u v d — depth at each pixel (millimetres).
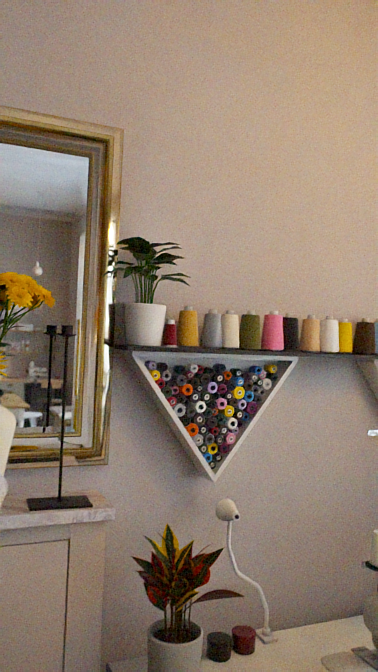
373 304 1962
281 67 1800
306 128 1841
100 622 1448
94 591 1440
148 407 1647
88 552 1432
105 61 1578
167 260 1562
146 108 1627
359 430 1949
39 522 1353
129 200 1612
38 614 1387
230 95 1731
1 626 1353
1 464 864
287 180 1817
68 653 1417
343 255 1908
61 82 1532
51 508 1385
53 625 1402
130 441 1627
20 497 1476
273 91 1790
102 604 1449
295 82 1821
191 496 1706
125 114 1603
